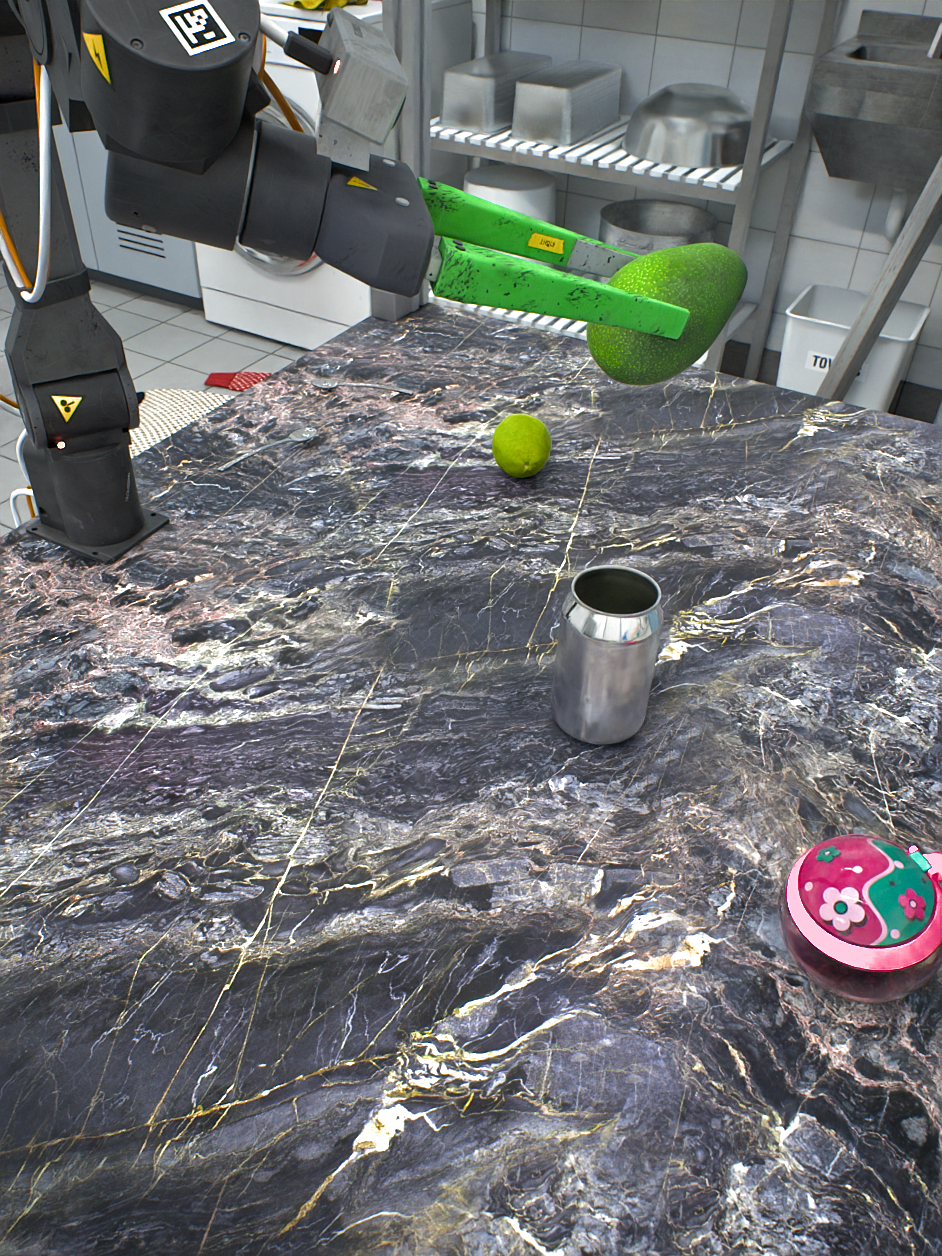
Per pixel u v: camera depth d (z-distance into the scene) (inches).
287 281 109.29
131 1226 17.93
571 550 34.76
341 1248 17.76
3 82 26.00
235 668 29.51
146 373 108.47
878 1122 19.78
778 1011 21.56
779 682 29.78
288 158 16.02
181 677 29.13
